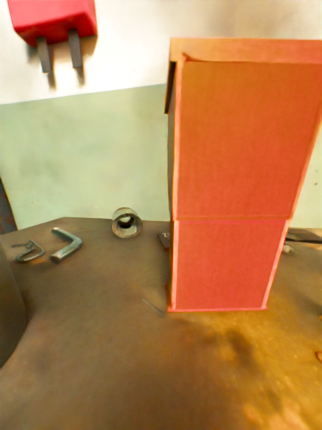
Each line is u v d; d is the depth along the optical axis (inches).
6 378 2.74
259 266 3.70
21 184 16.55
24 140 14.83
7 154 15.69
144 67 11.14
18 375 2.78
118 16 10.51
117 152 13.47
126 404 2.41
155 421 2.24
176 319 3.90
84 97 12.56
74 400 2.46
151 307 4.26
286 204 3.21
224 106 2.61
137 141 12.85
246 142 2.80
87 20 9.96
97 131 13.22
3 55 12.74
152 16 10.17
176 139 2.76
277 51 2.39
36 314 4.06
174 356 3.07
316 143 10.62
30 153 15.15
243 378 2.72
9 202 17.68
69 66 12.05
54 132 13.99
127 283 5.30
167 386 2.62
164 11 9.98
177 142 2.78
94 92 12.30
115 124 12.76
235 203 3.18
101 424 2.21
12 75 13.11
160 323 3.79
